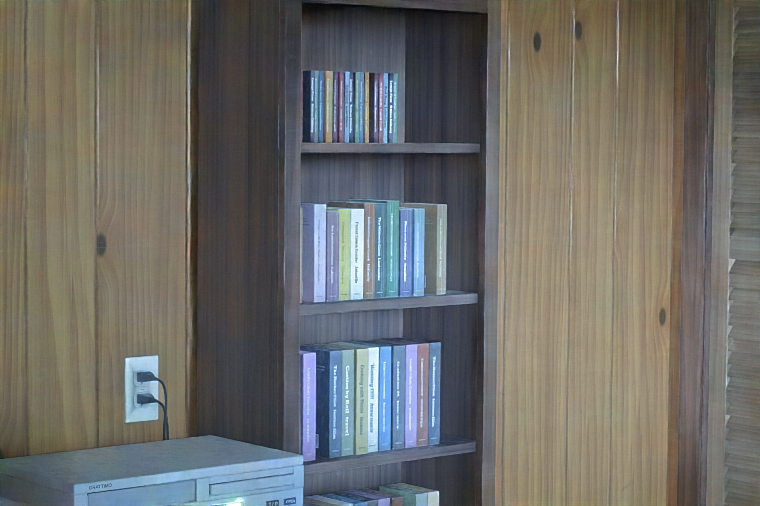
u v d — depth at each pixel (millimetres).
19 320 3182
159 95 3340
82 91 3238
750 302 4117
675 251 4238
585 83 4038
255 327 3245
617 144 4113
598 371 4113
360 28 3580
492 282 3491
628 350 4172
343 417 3345
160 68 3338
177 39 3358
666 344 4253
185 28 3368
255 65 3220
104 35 3260
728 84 4120
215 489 2932
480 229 3482
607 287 4117
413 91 3640
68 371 3250
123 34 3285
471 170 3522
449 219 3573
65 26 3209
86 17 3235
